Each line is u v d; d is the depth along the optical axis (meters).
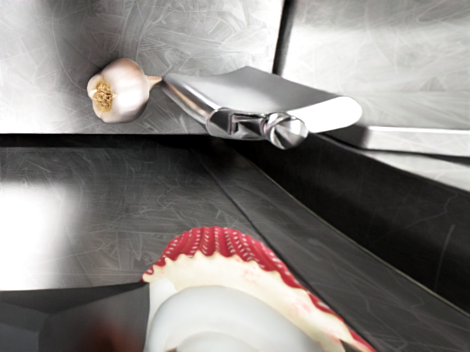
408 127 0.257
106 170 0.344
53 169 0.346
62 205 0.285
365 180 0.259
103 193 0.302
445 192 0.230
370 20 0.330
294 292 0.105
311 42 0.336
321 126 0.216
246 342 0.099
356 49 0.337
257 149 0.383
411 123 0.263
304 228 0.253
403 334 0.196
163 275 0.121
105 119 0.293
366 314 0.199
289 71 0.345
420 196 0.238
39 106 0.334
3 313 0.061
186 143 0.407
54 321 0.061
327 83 0.347
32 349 0.055
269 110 0.217
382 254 0.260
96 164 0.356
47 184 0.318
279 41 0.345
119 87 0.270
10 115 0.338
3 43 0.317
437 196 0.233
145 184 0.317
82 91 0.328
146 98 0.279
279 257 0.226
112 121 0.292
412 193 0.240
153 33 0.310
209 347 0.099
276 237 0.242
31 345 0.055
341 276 0.217
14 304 0.064
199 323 0.103
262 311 0.101
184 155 0.376
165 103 0.329
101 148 0.395
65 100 0.331
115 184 0.317
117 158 0.370
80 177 0.330
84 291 0.087
